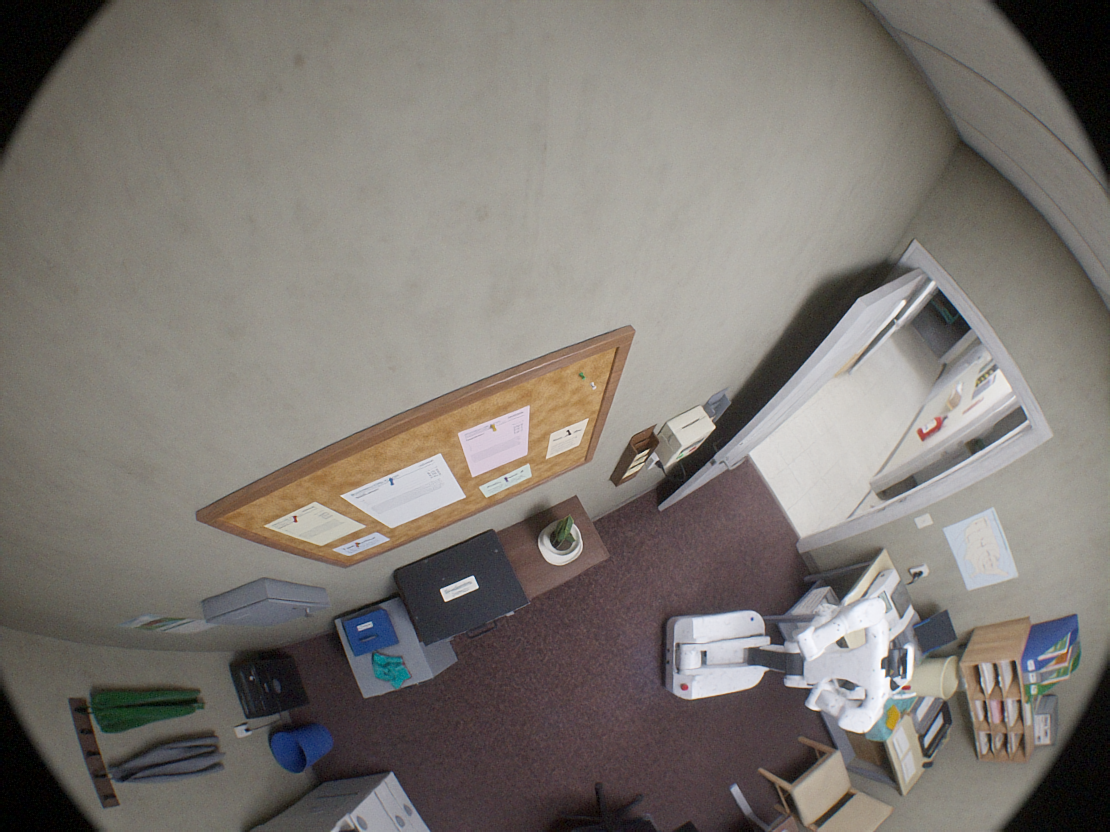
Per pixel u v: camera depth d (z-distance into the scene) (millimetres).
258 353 295
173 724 656
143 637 657
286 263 243
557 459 973
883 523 1478
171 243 155
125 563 357
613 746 1665
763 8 160
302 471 463
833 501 2488
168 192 125
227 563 586
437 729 1686
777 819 1174
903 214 739
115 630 496
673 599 2165
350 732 1587
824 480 2585
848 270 914
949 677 798
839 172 447
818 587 1965
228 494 426
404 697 1777
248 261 218
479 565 1238
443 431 586
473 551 1263
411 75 169
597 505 2016
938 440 1752
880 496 2494
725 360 1013
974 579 846
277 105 135
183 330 216
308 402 391
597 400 776
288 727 1474
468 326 435
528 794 1475
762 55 219
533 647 2009
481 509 1011
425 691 1815
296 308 285
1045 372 428
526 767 1584
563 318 511
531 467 930
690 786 1463
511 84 207
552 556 1367
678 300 609
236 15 60
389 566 1165
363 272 299
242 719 1149
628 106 259
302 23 94
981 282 633
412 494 727
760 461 2671
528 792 1483
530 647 2008
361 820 868
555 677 1912
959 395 1924
